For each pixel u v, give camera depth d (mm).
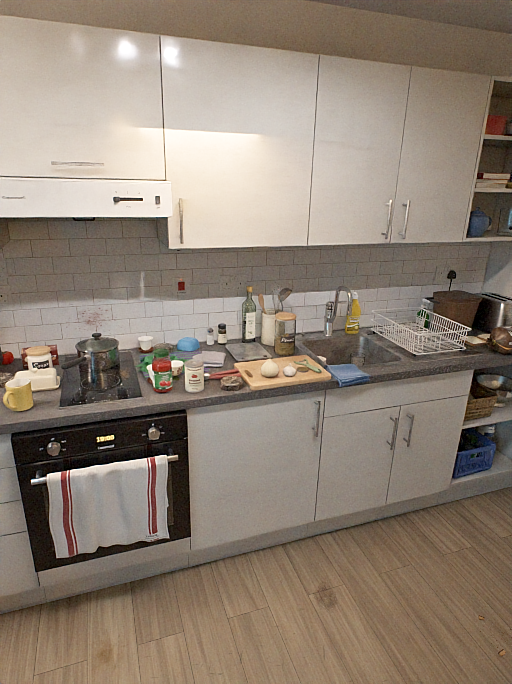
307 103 1774
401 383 2067
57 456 1593
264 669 1669
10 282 1932
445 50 2232
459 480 2483
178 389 1795
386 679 1647
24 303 1978
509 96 2374
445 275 2675
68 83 1498
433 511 2492
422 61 2212
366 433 2099
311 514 2156
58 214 1502
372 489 2237
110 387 1783
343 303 2517
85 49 1483
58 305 2027
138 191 1559
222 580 2031
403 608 1922
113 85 1542
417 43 2175
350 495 2200
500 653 1741
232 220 1831
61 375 1890
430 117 1966
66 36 1455
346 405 2003
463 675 1667
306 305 2444
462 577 2081
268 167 1807
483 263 2751
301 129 1800
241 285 2271
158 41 1542
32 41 1431
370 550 2218
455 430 2293
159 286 2148
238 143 1739
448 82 1939
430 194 2094
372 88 1839
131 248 2048
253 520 2048
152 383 1828
